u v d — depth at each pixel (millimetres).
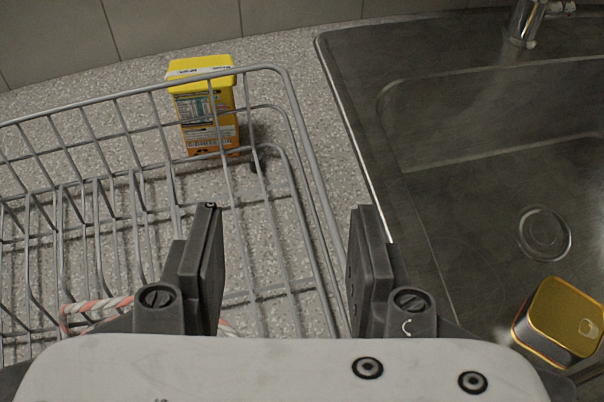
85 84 592
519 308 616
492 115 670
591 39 630
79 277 466
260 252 477
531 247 659
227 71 423
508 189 707
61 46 562
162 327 117
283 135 545
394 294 129
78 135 552
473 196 702
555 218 680
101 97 413
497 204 694
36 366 87
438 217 686
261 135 545
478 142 713
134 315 120
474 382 84
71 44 564
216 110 469
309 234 486
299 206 474
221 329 429
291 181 487
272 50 611
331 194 508
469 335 123
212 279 146
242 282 463
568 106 690
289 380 86
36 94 587
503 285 633
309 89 577
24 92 590
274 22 615
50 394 81
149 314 121
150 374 86
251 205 503
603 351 578
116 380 85
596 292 621
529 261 649
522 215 683
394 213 493
